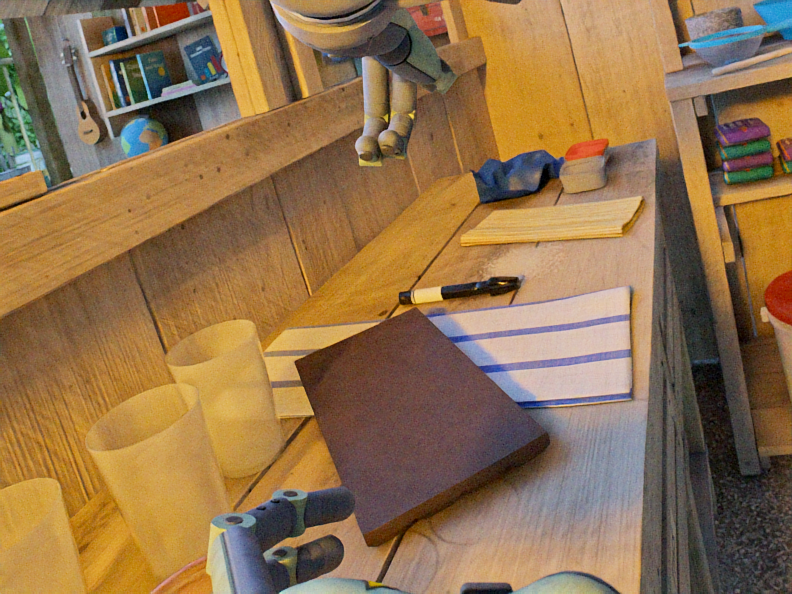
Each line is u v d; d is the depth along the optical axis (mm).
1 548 444
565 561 341
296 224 891
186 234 692
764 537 1192
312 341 717
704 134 1700
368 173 1124
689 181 1284
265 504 235
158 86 3110
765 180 1497
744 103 1654
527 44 1798
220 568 187
